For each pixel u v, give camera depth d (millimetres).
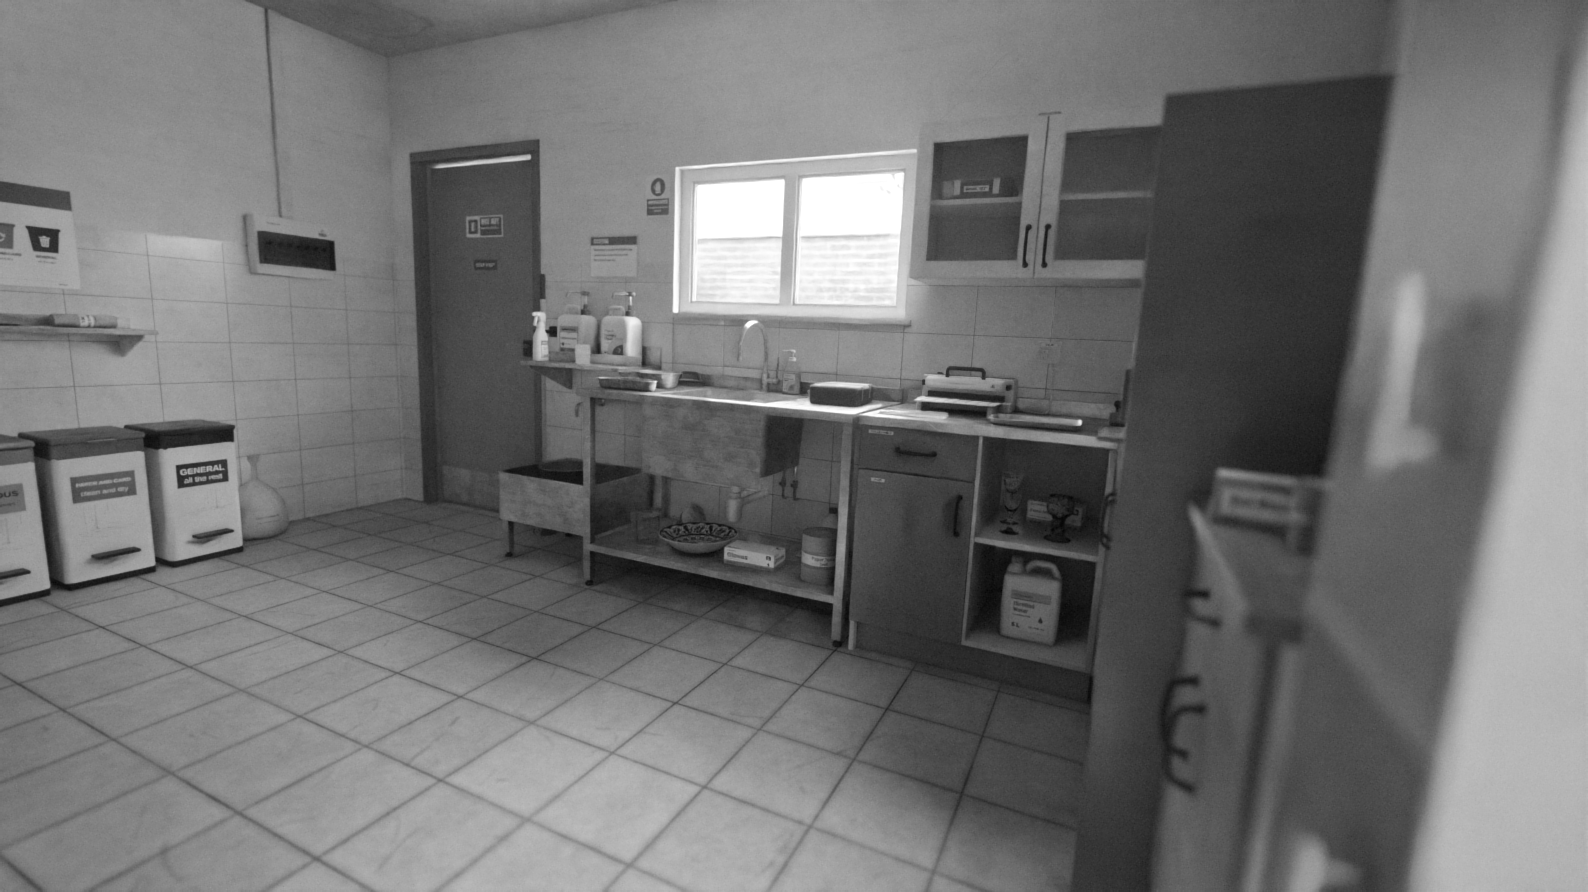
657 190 3376
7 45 2726
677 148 3306
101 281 3049
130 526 2930
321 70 3766
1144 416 1303
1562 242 349
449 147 3947
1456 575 401
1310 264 1167
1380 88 1101
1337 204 1142
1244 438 1238
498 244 3972
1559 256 350
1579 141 342
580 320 3502
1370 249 616
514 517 3344
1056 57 2565
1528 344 361
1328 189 1144
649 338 3510
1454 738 392
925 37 2757
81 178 2957
